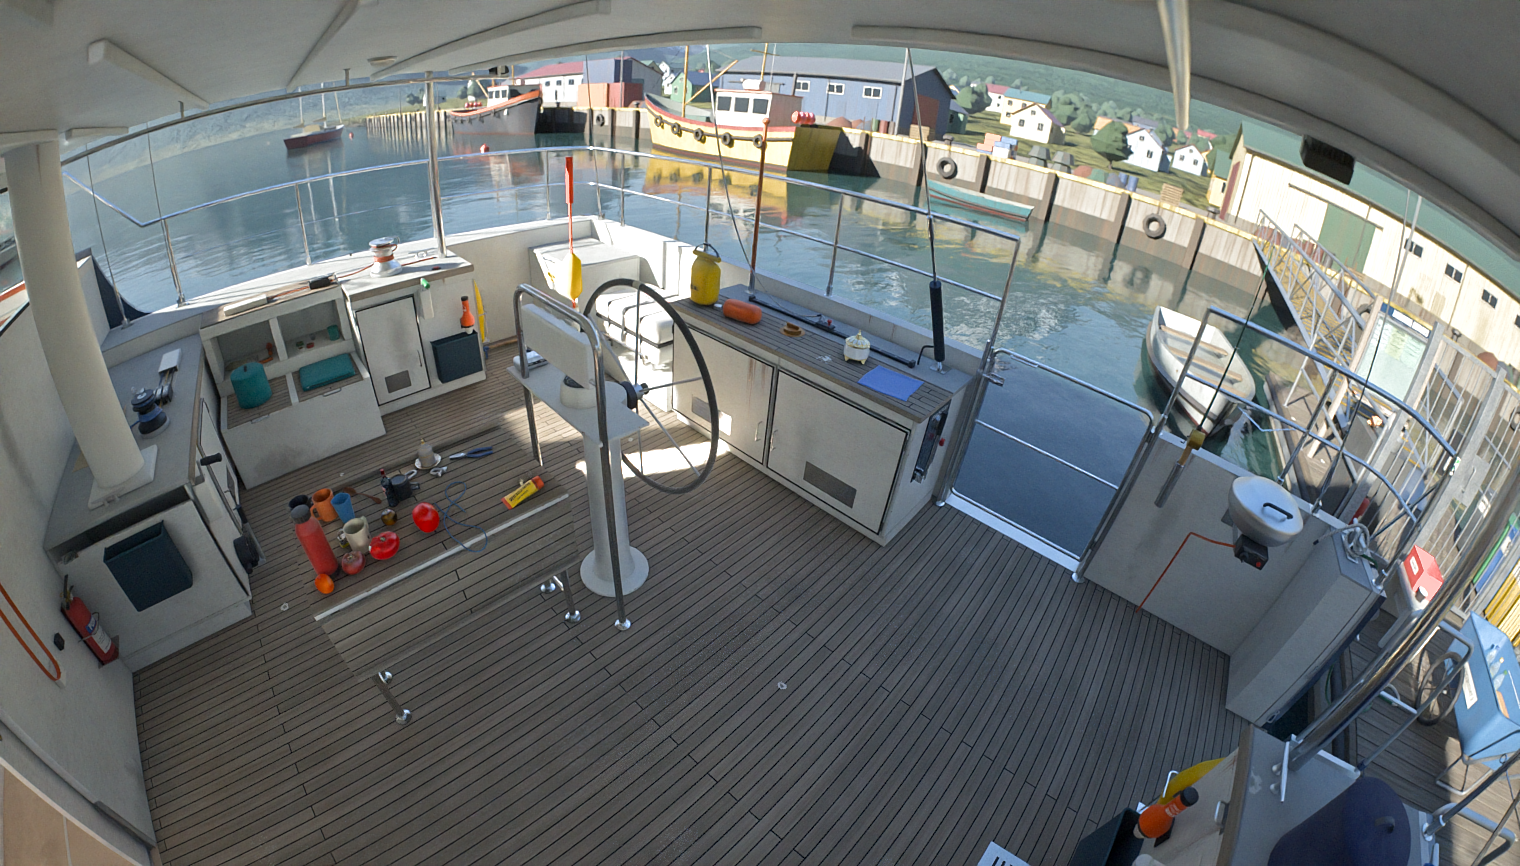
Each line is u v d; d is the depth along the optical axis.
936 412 2.554
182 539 1.539
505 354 4.397
